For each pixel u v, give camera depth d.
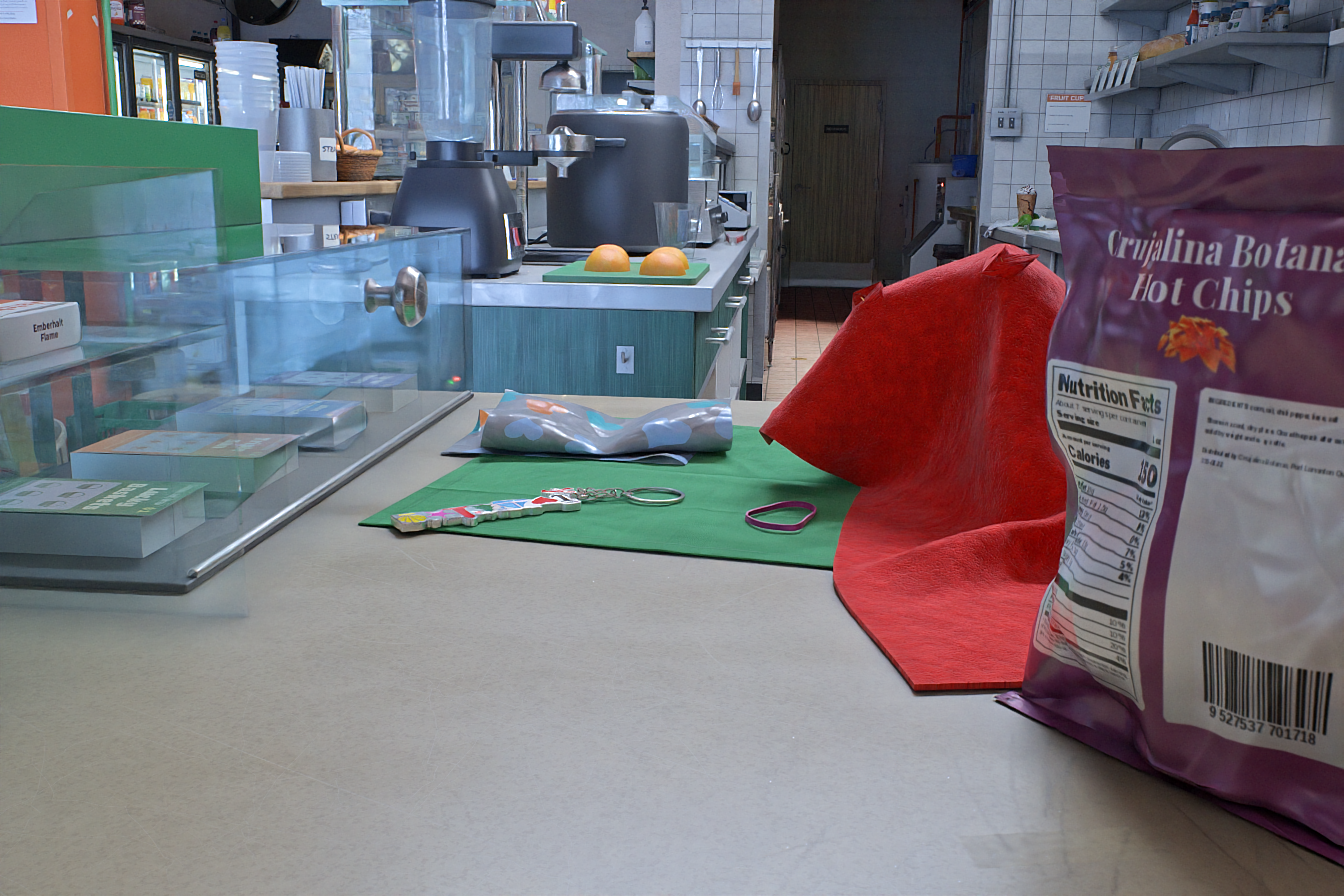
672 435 0.772
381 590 0.527
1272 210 0.335
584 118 2.672
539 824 0.339
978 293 0.652
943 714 0.414
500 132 2.476
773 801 0.354
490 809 0.347
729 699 0.423
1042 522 0.558
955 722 0.408
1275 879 0.318
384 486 0.702
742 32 5.940
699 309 2.022
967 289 0.657
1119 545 0.366
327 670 0.442
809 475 0.735
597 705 0.416
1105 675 0.378
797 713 0.413
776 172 7.299
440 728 0.397
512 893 0.307
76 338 0.405
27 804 0.346
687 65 5.993
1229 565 0.338
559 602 0.516
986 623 0.492
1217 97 4.951
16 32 4.159
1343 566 0.319
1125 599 0.360
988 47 5.917
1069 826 0.343
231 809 0.345
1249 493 0.336
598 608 0.510
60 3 4.133
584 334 2.049
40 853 0.321
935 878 0.316
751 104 5.944
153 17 10.390
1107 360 0.374
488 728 0.398
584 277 2.045
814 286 13.033
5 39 4.167
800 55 12.583
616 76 14.144
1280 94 4.307
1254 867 0.324
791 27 12.537
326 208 2.290
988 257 0.647
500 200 2.103
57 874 0.312
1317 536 0.323
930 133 12.622
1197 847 0.333
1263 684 0.336
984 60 11.175
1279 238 0.326
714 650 0.466
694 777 0.367
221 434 0.721
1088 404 0.387
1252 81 4.576
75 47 4.233
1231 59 4.418
